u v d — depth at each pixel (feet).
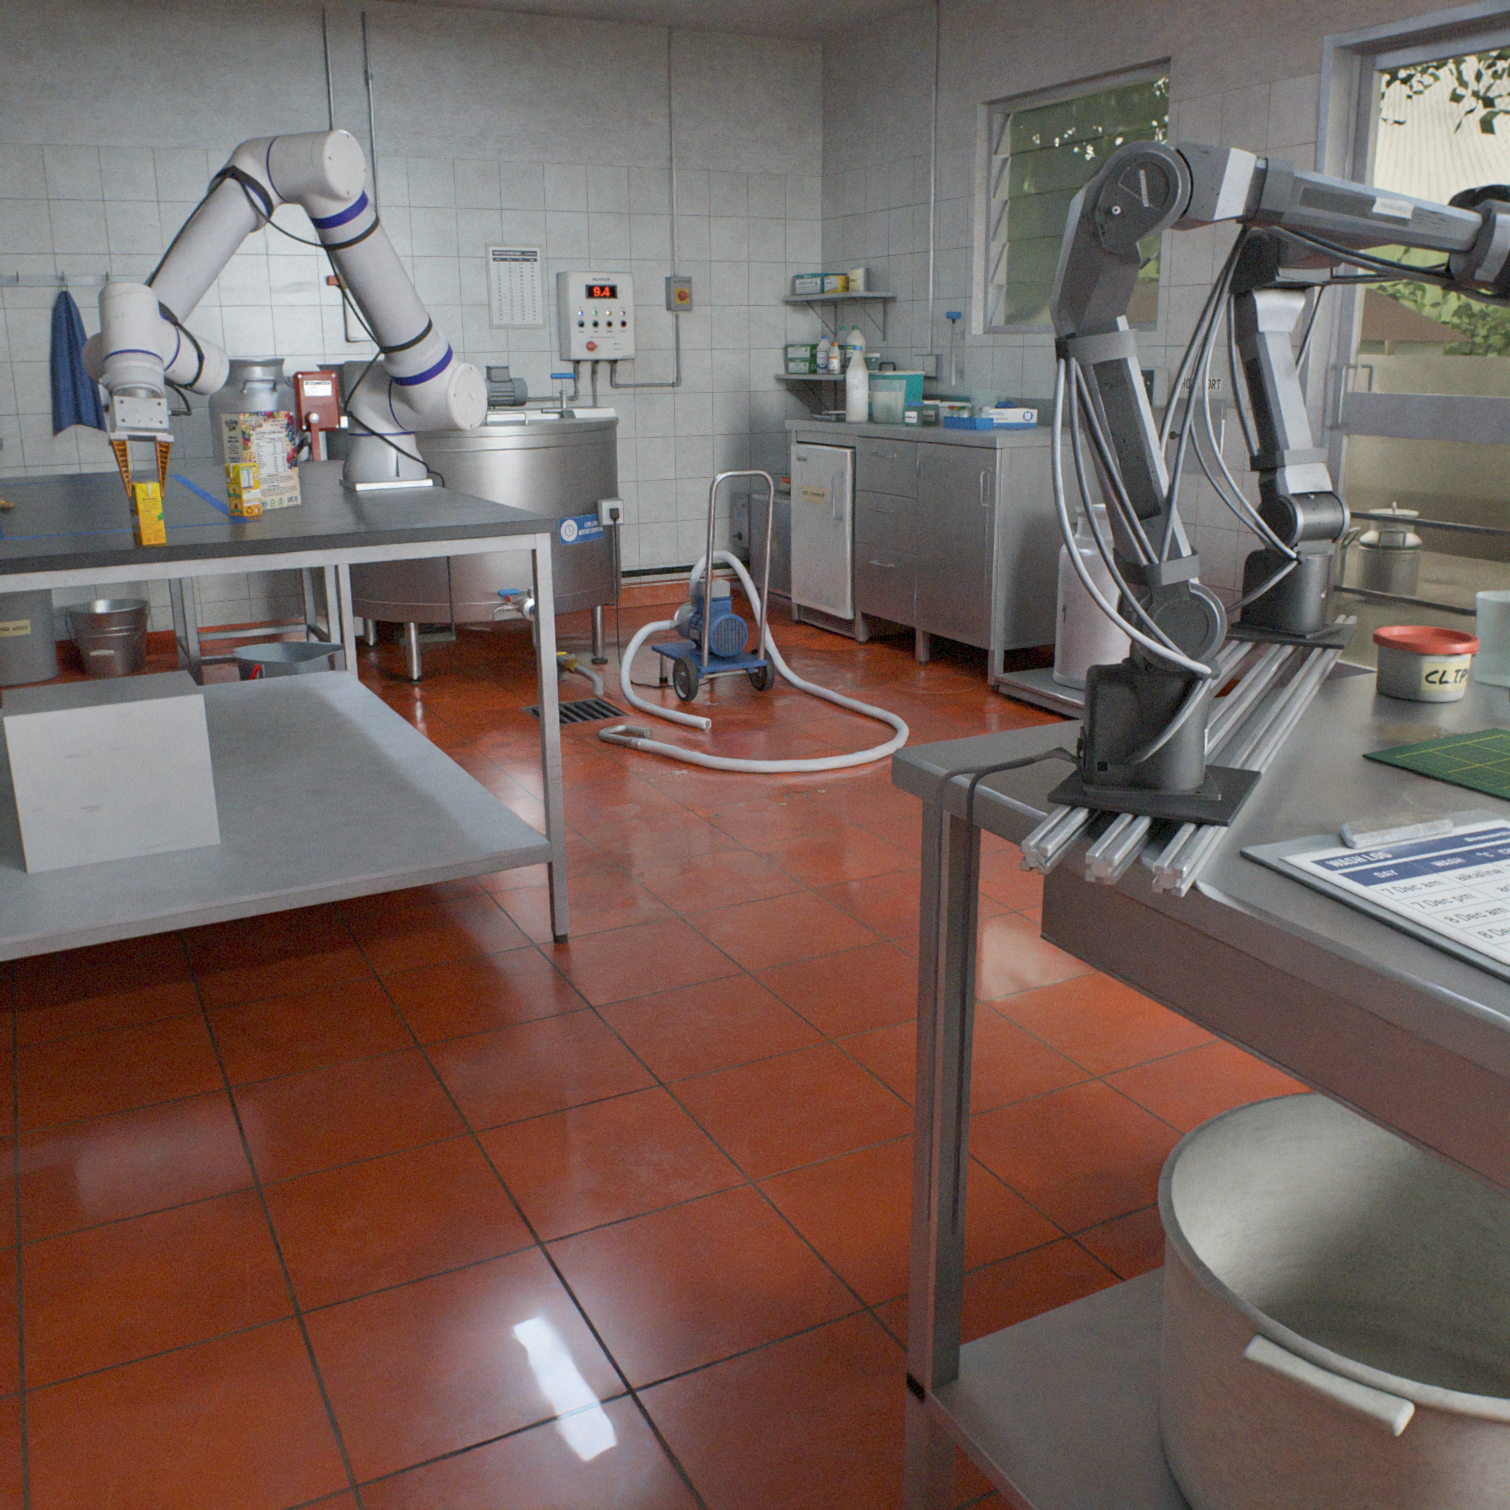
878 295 20.451
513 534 8.795
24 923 8.153
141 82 17.446
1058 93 17.203
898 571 18.026
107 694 9.212
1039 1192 6.753
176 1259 6.286
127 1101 7.641
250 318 18.711
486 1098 7.668
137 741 9.071
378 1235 6.466
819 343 22.670
